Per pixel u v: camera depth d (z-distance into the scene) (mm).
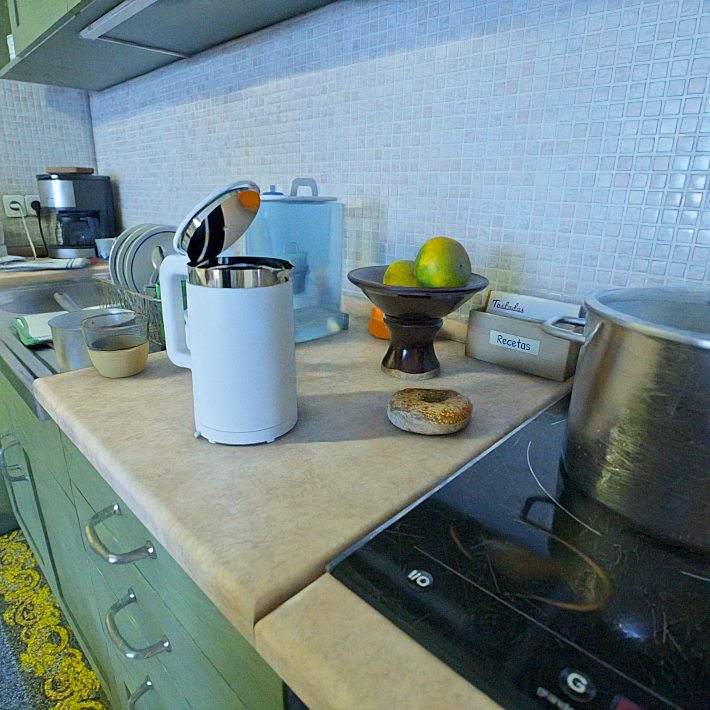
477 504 391
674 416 324
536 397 620
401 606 291
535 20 651
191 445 480
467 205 790
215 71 1199
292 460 459
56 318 789
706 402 308
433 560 329
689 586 308
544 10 640
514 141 712
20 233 1759
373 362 735
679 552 339
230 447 479
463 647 264
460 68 744
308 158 1030
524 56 673
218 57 1178
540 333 679
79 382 628
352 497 405
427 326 645
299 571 324
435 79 780
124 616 657
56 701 1060
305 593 306
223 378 458
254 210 490
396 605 292
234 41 1121
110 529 593
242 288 434
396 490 416
